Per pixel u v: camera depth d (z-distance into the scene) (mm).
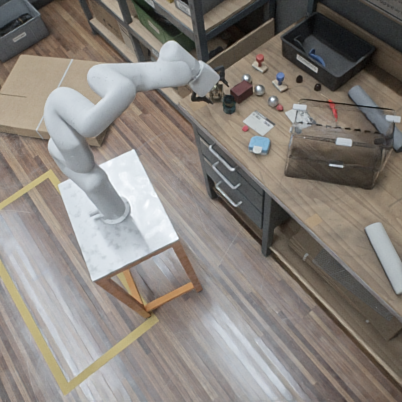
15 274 2390
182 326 2129
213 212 2406
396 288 1189
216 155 1649
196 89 1426
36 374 2115
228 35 2269
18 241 2489
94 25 3105
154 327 2146
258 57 1627
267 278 2186
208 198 2453
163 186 2532
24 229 2522
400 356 1801
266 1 1859
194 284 2035
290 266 2049
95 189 1298
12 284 2363
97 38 3234
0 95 2939
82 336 2174
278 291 2147
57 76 2952
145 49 2738
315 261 1966
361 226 1326
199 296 2189
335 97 1574
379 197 1363
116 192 1448
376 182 1390
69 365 2114
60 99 1058
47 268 2381
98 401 2017
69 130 1111
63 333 2194
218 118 1602
